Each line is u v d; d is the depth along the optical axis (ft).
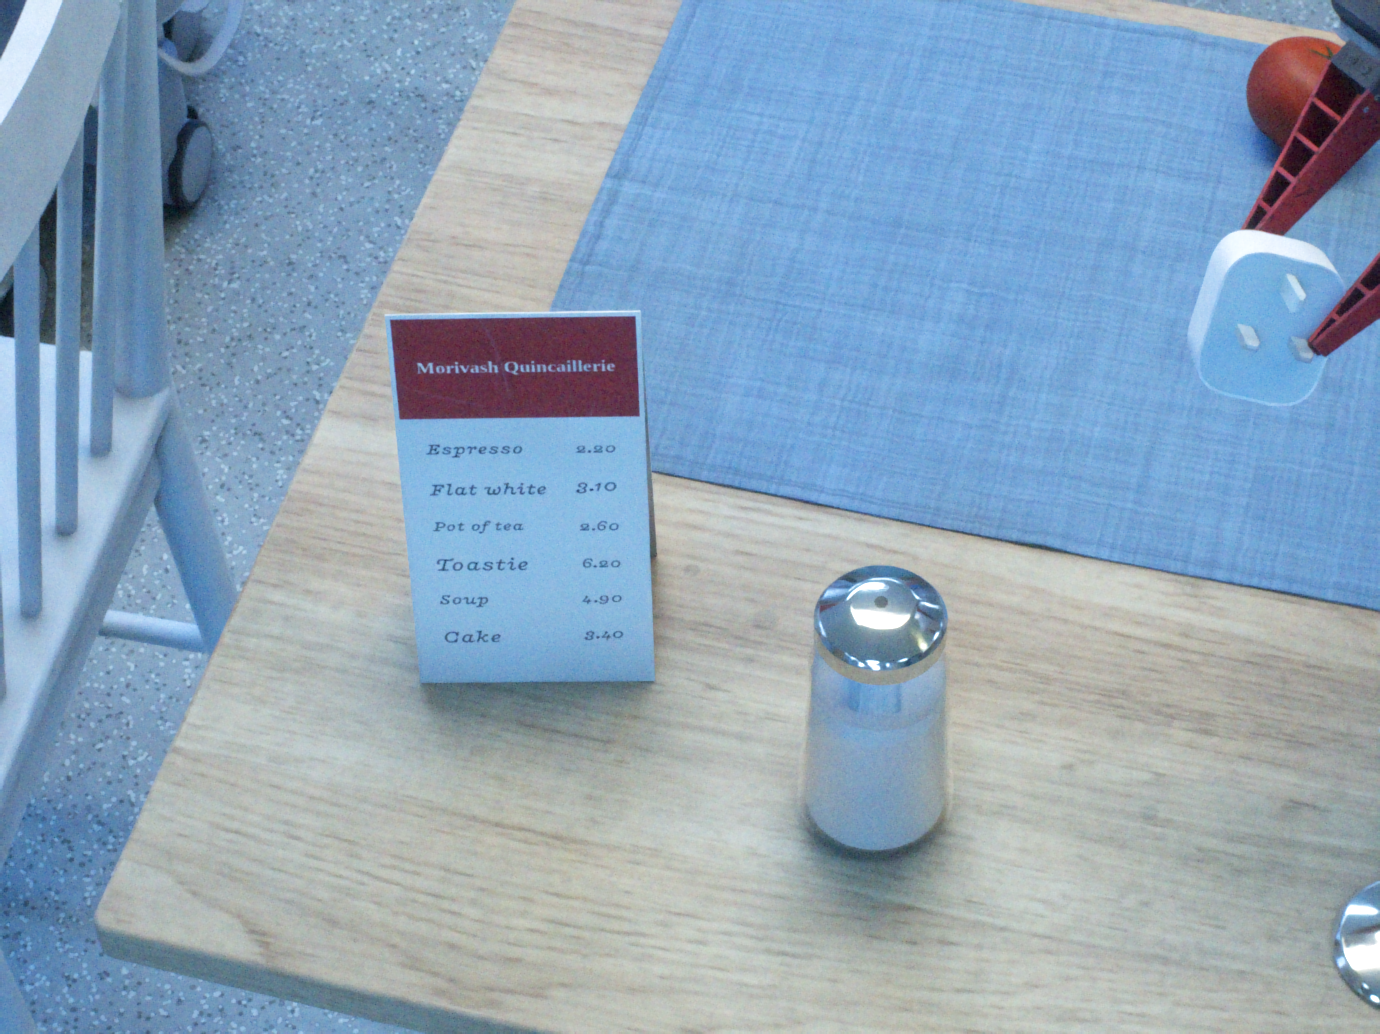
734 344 5.317
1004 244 5.445
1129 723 4.805
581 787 4.765
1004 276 5.397
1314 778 4.728
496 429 4.601
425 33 9.510
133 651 8.064
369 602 5.002
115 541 6.517
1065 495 5.081
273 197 9.087
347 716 4.862
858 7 5.842
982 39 5.776
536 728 4.837
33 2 5.248
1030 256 5.425
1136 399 5.212
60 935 7.526
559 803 4.748
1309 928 4.561
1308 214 5.470
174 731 7.901
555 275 5.438
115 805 7.763
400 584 5.023
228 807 4.762
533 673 4.879
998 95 5.681
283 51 9.482
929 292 5.378
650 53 5.787
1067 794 4.727
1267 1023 4.463
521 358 4.524
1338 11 4.308
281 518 5.116
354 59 9.447
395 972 4.569
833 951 4.568
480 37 9.489
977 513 5.070
